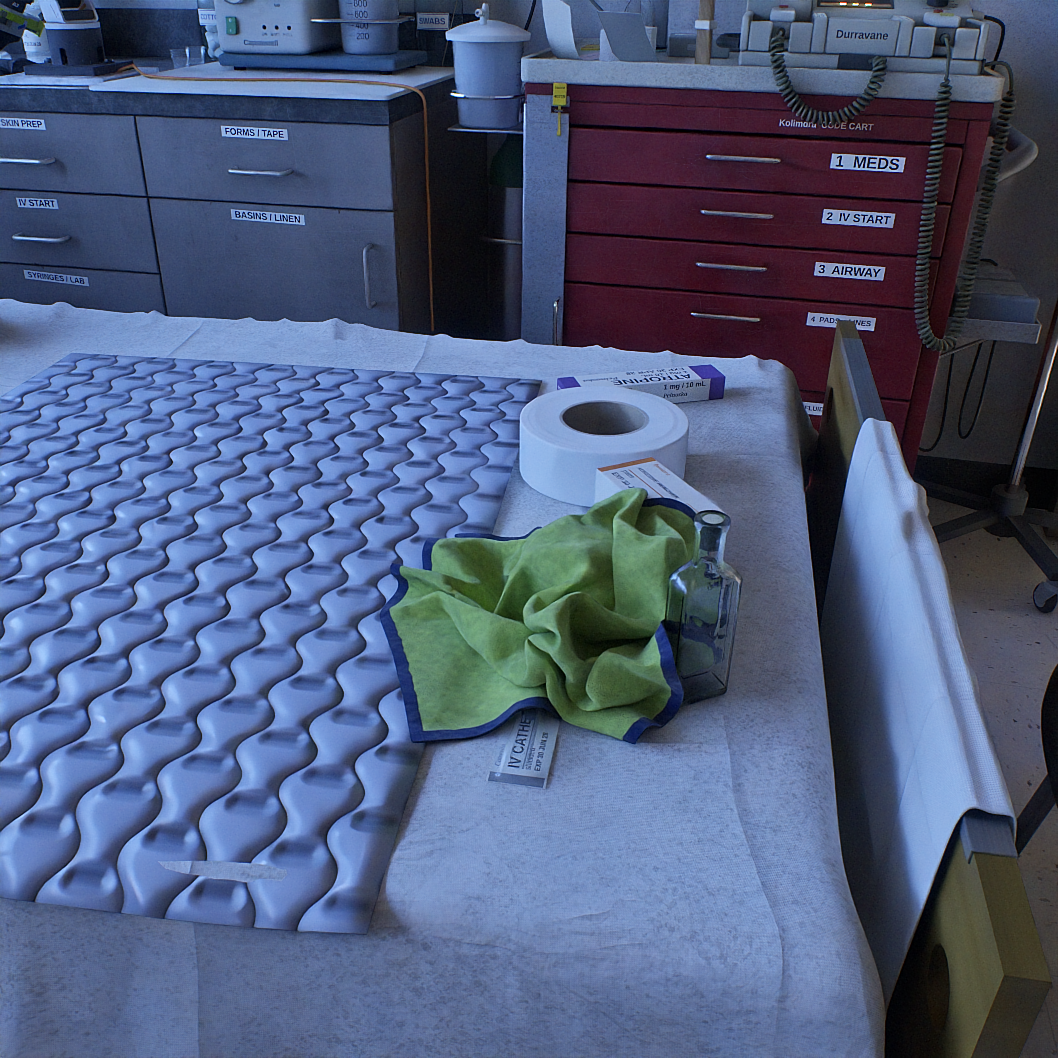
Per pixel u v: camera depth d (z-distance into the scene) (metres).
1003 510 2.039
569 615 0.666
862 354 1.101
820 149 1.552
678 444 0.892
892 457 0.854
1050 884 1.371
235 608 0.740
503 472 0.937
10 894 0.532
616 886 0.525
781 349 1.718
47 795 0.572
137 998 0.552
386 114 1.619
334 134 1.658
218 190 1.751
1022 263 2.084
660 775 0.601
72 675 0.668
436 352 1.235
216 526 0.845
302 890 0.525
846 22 1.487
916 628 0.640
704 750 0.620
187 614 0.732
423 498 0.890
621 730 0.622
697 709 0.653
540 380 1.149
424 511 0.870
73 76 1.765
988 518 2.035
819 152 1.554
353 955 0.522
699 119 1.581
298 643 0.703
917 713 0.602
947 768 0.535
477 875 0.531
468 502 0.887
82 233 1.851
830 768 0.620
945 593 0.668
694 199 1.630
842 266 1.628
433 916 0.515
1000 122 1.505
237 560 0.798
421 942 0.513
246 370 1.167
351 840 0.549
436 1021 0.524
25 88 1.734
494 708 0.645
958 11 1.592
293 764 0.595
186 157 1.734
